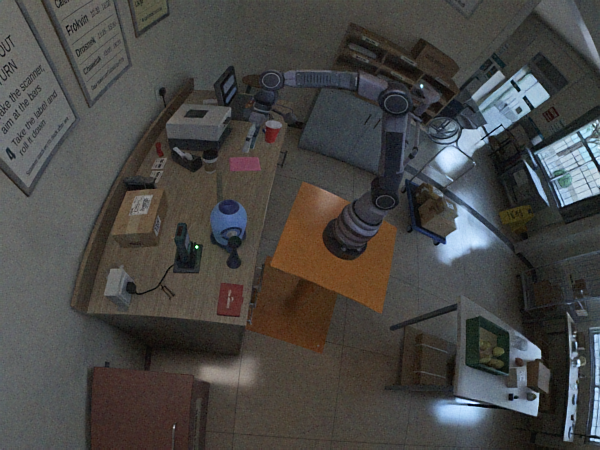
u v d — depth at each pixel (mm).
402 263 1948
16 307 345
